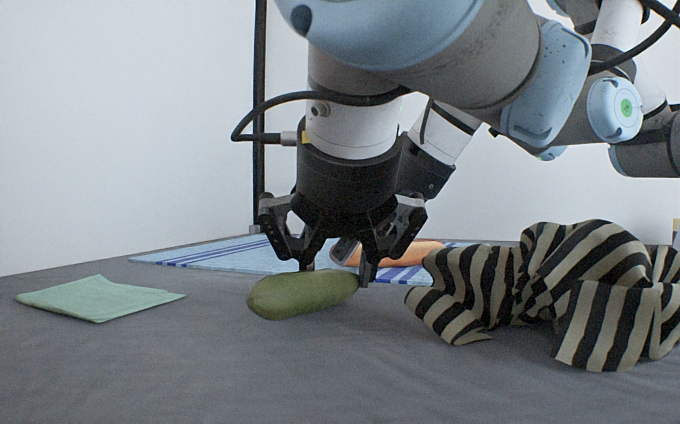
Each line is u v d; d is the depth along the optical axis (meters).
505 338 0.342
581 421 0.208
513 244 0.879
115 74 0.701
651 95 0.582
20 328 0.330
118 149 0.719
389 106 0.310
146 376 0.265
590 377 0.260
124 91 0.723
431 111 0.541
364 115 0.305
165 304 0.438
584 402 0.228
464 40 0.139
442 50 0.138
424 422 0.219
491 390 0.253
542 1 0.878
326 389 0.259
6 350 0.277
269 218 0.389
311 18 0.138
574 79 0.220
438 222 0.979
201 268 0.632
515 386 0.256
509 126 0.237
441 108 0.533
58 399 0.220
